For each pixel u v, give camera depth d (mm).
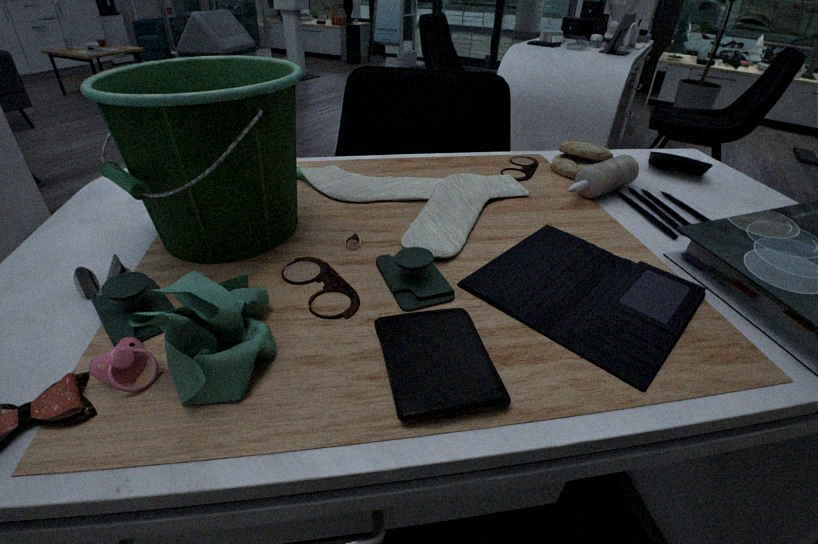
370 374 353
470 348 361
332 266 480
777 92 1808
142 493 266
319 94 4296
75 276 419
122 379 333
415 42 5626
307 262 486
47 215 1914
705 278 474
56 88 4512
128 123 376
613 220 588
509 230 557
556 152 816
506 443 304
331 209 594
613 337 388
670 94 4153
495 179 673
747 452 709
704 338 395
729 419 325
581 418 322
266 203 465
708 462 796
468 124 1015
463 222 553
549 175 716
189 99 355
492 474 319
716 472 777
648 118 3899
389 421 316
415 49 5681
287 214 507
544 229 551
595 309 418
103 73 434
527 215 593
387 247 516
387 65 5766
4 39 4463
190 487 271
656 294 438
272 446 296
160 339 379
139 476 275
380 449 298
